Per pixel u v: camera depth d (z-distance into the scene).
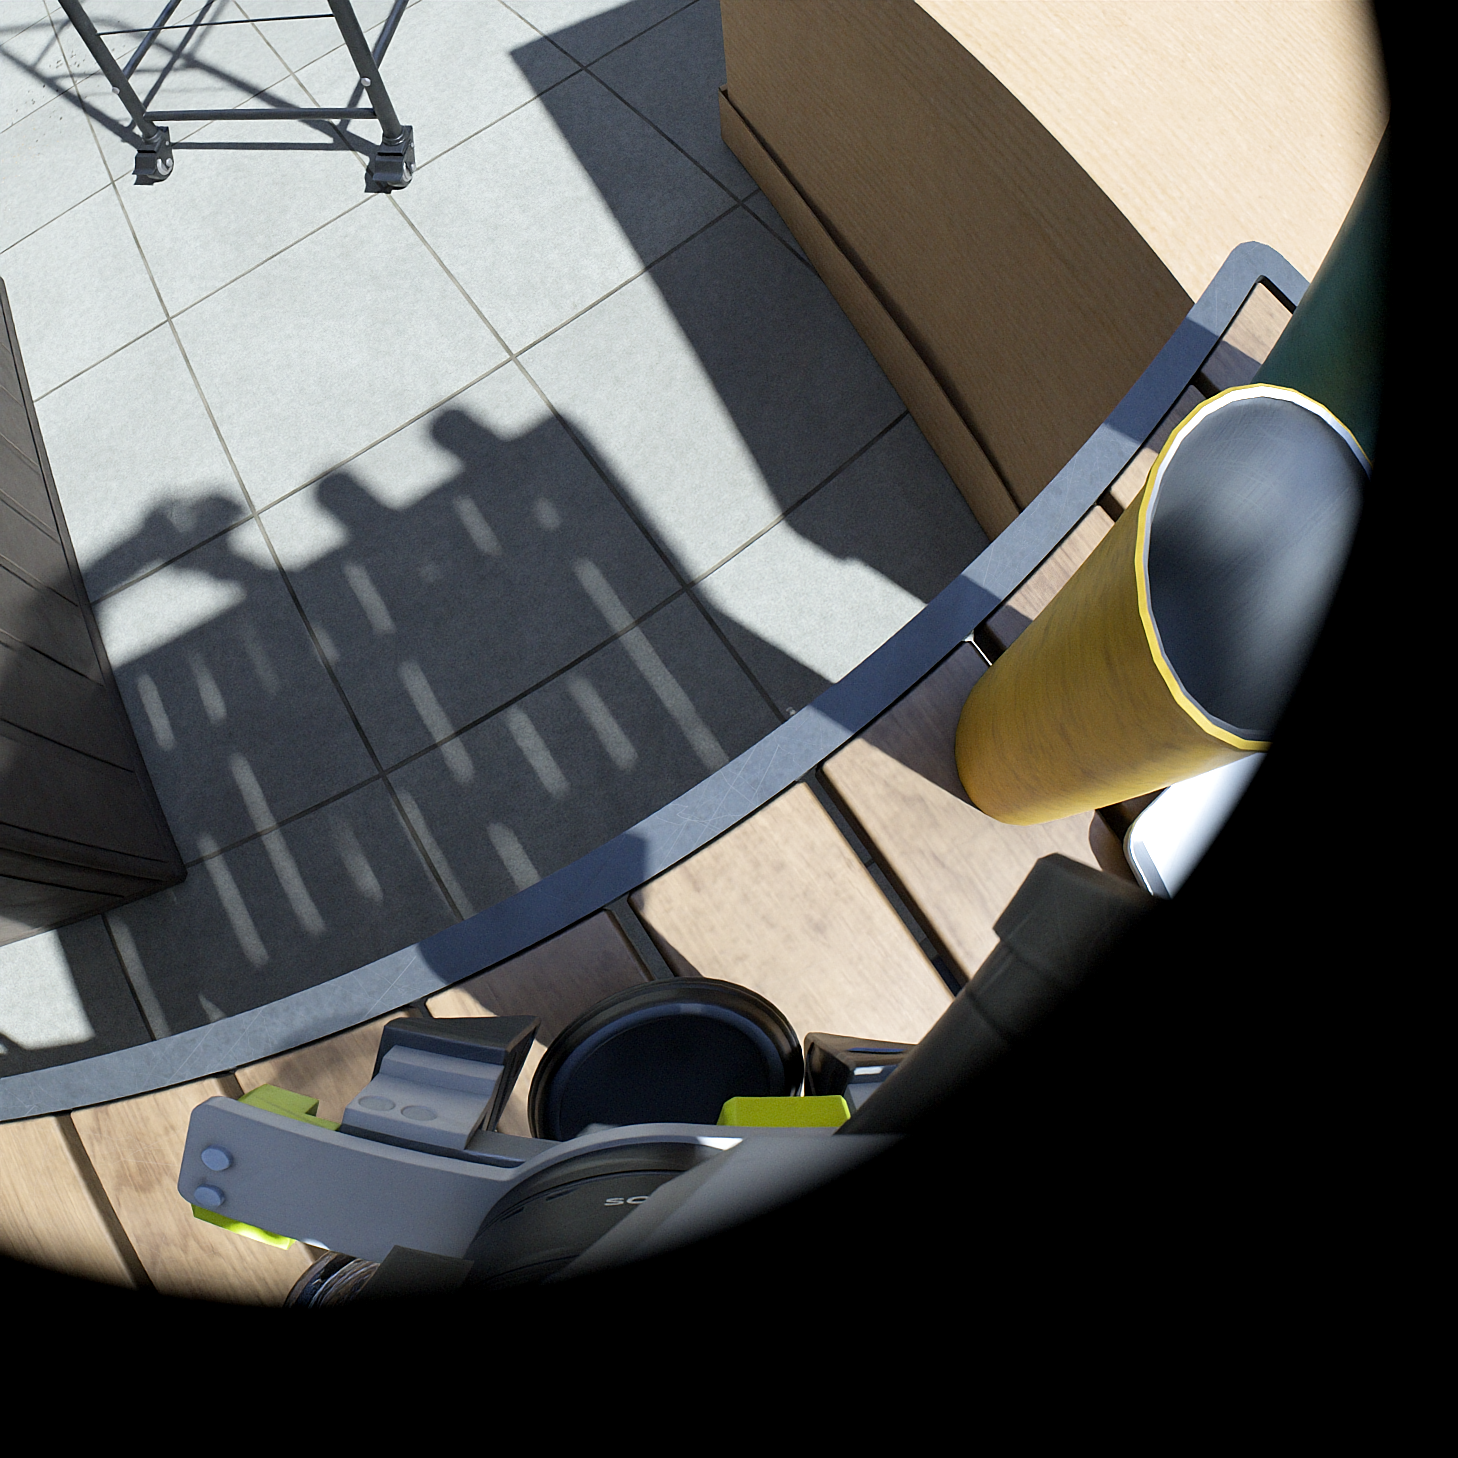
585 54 1.583
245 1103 0.122
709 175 1.329
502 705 0.959
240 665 1.094
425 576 1.096
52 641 1.020
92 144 1.906
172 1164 0.213
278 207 1.595
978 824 0.212
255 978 0.817
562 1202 0.075
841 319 1.105
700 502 1.031
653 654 0.936
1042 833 0.197
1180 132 0.514
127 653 1.151
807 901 0.222
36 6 2.430
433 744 0.955
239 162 1.705
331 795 0.949
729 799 0.257
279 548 1.187
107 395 1.456
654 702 0.900
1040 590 0.253
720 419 1.088
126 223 1.706
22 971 0.875
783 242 1.211
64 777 0.831
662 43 1.537
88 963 0.869
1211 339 0.269
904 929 0.201
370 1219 0.092
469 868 0.844
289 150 1.679
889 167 0.882
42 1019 0.823
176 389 1.417
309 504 1.215
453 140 1.556
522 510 1.109
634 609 0.979
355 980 0.254
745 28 1.115
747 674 0.880
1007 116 0.616
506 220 1.410
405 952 0.257
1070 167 0.550
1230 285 0.276
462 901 0.821
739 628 0.917
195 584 1.190
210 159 1.740
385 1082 0.123
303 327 1.412
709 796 0.260
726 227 1.262
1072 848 0.188
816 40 0.932
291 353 1.388
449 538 1.119
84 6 2.321
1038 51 0.613
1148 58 0.567
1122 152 0.527
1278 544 0.128
